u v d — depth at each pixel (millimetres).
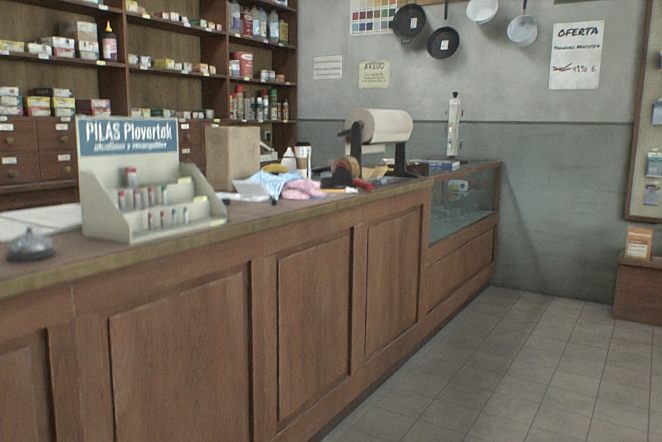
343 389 2087
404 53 4112
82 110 3085
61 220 1348
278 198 1881
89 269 1054
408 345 2633
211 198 1436
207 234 1325
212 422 1462
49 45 2843
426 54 4024
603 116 3480
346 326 2094
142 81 3582
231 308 1482
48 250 1052
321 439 2044
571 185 3637
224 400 1496
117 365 1174
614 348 2920
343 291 2025
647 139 3346
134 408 1227
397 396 2381
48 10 2998
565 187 3658
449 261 3076
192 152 3679
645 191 3388
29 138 2721
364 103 4346
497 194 3863
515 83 3729
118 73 3200
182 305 1322
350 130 2252
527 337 3055
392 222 2344
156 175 1417
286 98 4695
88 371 1103
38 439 1044
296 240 1704
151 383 1263
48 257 1037
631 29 3333
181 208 1355
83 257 1054
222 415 1495
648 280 3239
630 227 3253
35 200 2711
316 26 4472
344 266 2012
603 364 2724
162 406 1300
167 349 1295
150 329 1244
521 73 3699
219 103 3970
